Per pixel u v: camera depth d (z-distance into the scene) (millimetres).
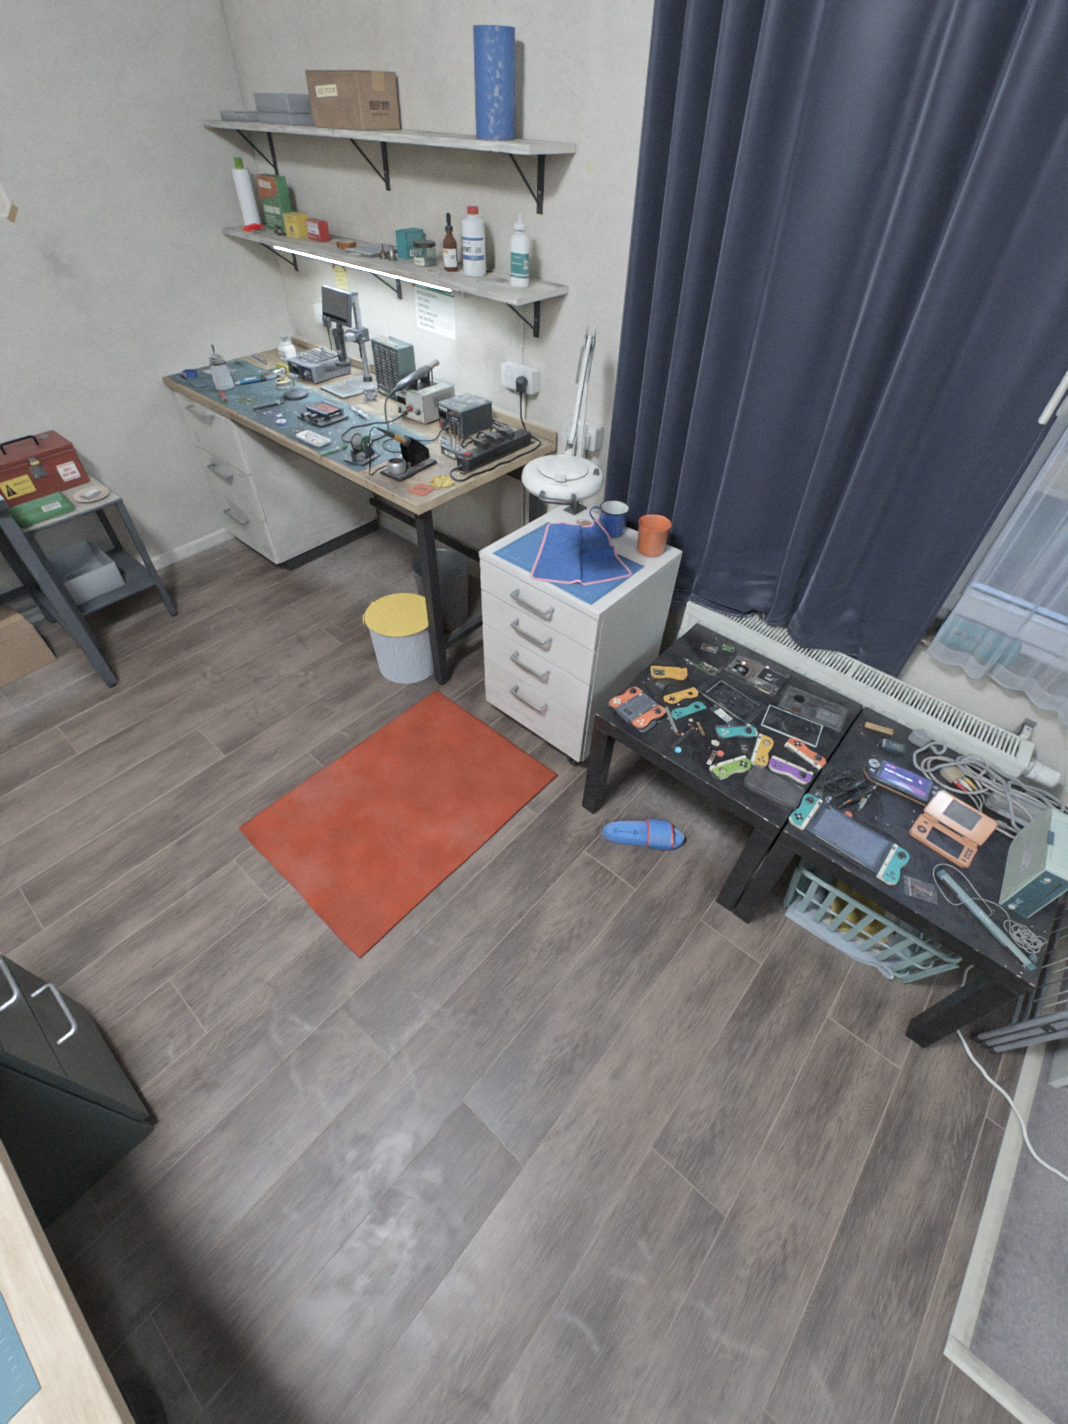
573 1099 1403
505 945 1652
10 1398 565
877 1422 1054
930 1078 1449
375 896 1733
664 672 1761
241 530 2828
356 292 2210
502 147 1484
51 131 1879
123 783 1985
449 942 1653
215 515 2933
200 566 2865
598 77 1424
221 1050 1450
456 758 2093
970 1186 1301
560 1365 1099
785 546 1714
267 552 2760
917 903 1287
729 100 1183
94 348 2251
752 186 1239
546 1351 1112
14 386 2128
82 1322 619
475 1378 1084
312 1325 1126
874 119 1084
